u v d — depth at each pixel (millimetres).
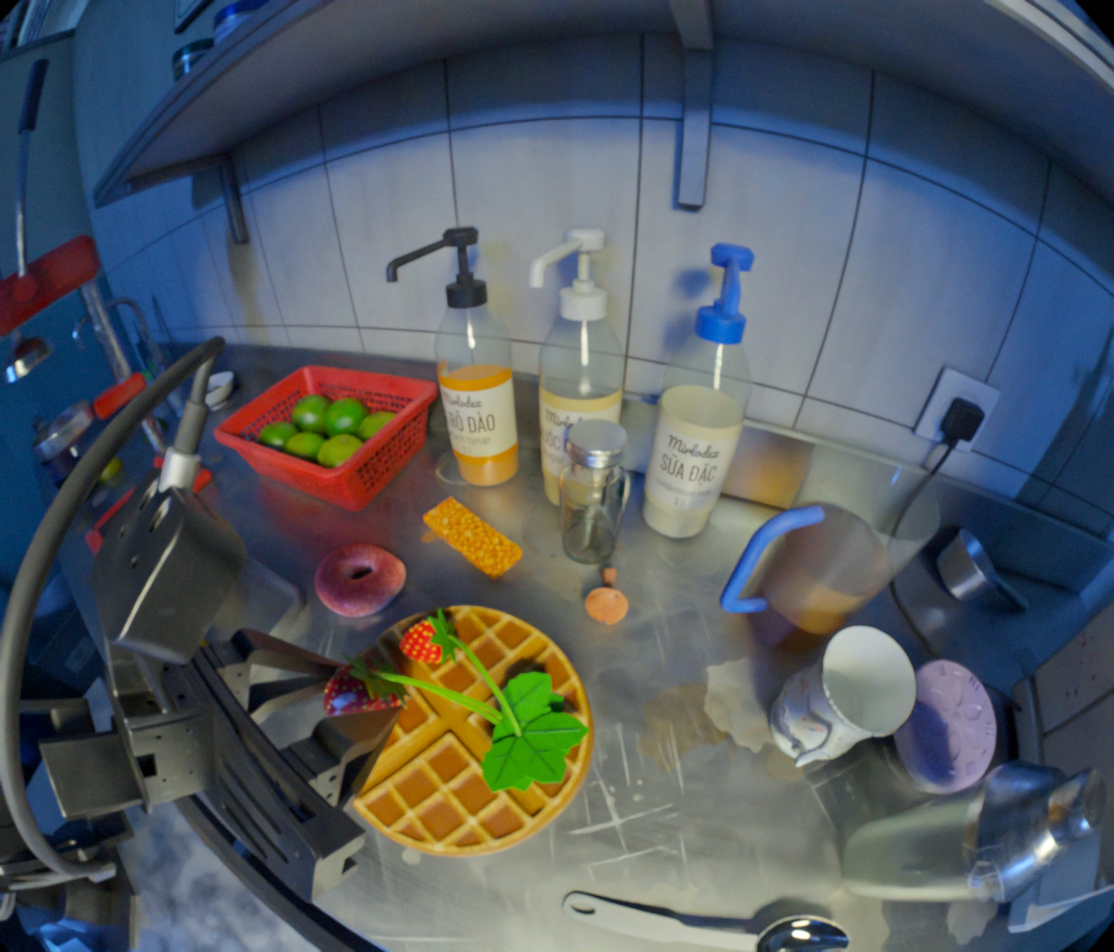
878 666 222
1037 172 108
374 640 266
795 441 393
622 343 421
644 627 351
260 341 656
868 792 208
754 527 436
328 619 355
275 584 378
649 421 454
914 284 251
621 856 207
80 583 348
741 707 287
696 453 345
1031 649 249
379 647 262
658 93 241
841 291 292
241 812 92
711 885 182
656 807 234
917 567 372
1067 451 227
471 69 265
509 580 394
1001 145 119
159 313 757
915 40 76
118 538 79
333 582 357
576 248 277
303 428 544
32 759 409
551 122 288
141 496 86
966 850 74
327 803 105
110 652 71
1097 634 120
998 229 171
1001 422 270
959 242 203
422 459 541
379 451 454
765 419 410
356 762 154
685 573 394
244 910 181
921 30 63
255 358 670
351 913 162
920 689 210
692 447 343
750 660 318
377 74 268
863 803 202
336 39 162
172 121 180
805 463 404
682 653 330
